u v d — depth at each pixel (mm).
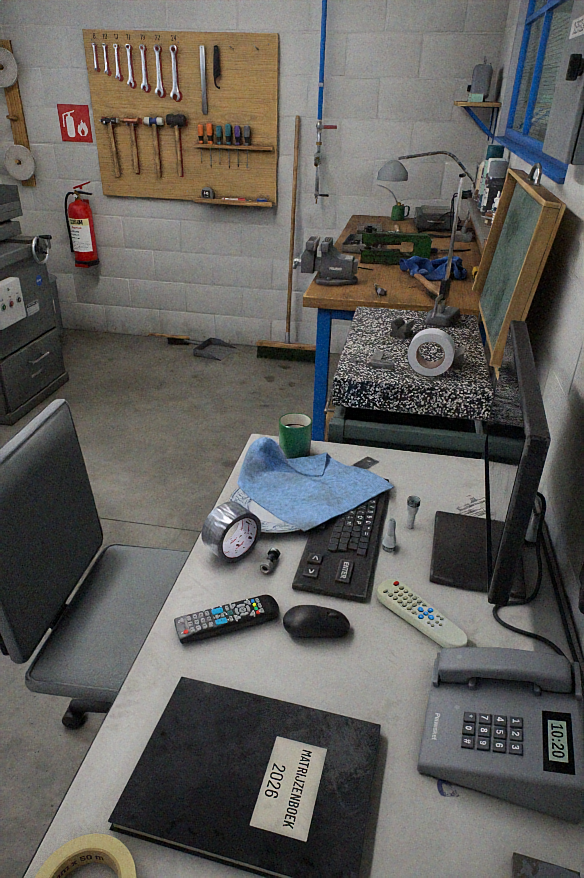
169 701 890
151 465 2888
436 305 1897
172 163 3759
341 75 3409
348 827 746
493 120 3198
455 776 804
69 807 778
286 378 3801
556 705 845
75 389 3590
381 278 2447
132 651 1355
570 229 1403
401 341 1830
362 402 1604
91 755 838
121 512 2564
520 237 1606
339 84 3429
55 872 693
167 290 4197
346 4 3254
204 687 912
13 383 3164
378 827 765
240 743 836
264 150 3628
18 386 3209
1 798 1537
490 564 976
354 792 782
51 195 4032
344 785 790
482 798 800
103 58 3557
